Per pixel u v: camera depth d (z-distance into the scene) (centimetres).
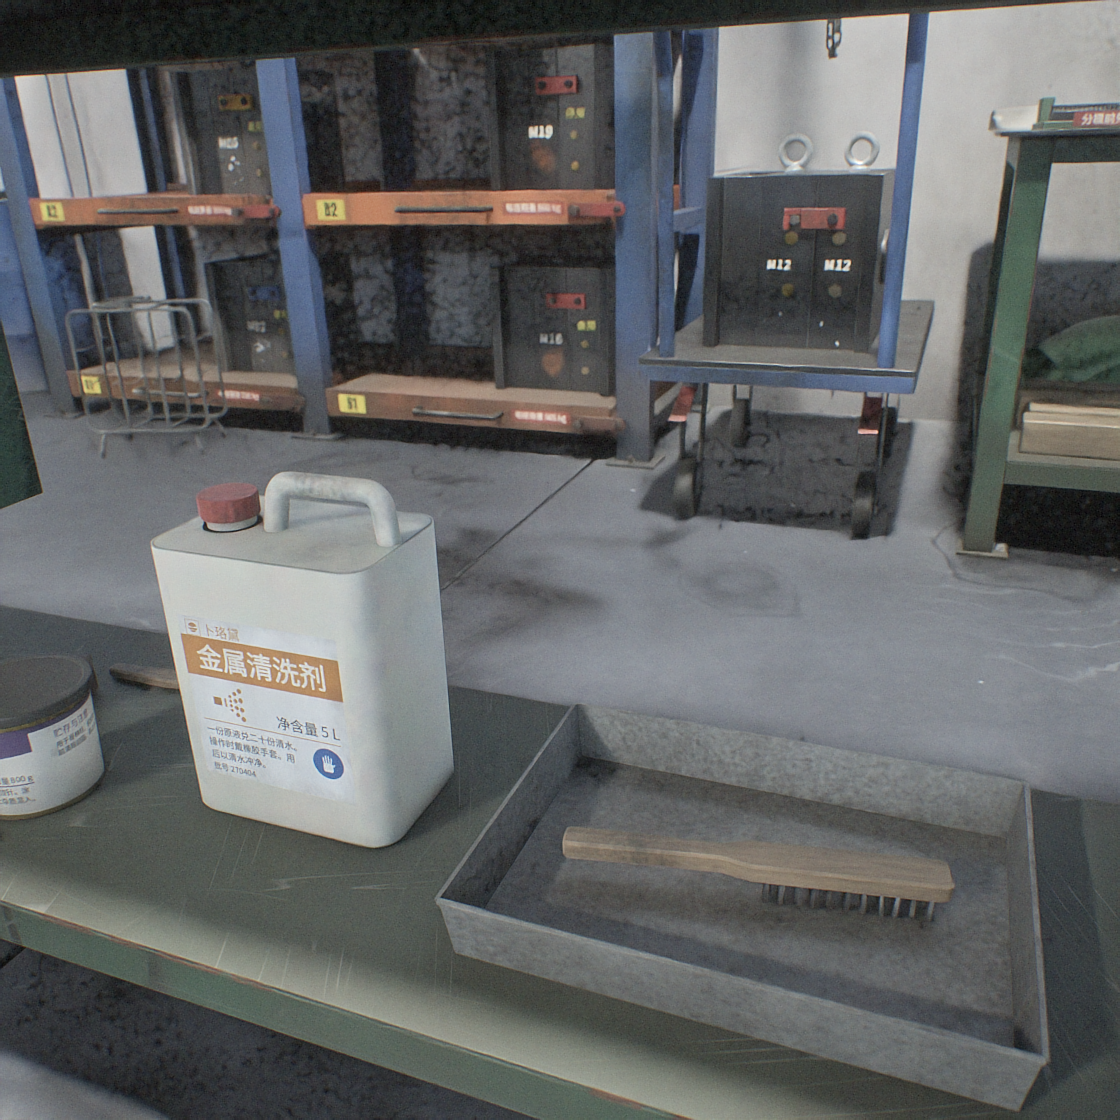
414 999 63.3
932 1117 54.7
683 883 72.4
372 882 73.6
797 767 80.7
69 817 81.9
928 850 74.9
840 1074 57.4
